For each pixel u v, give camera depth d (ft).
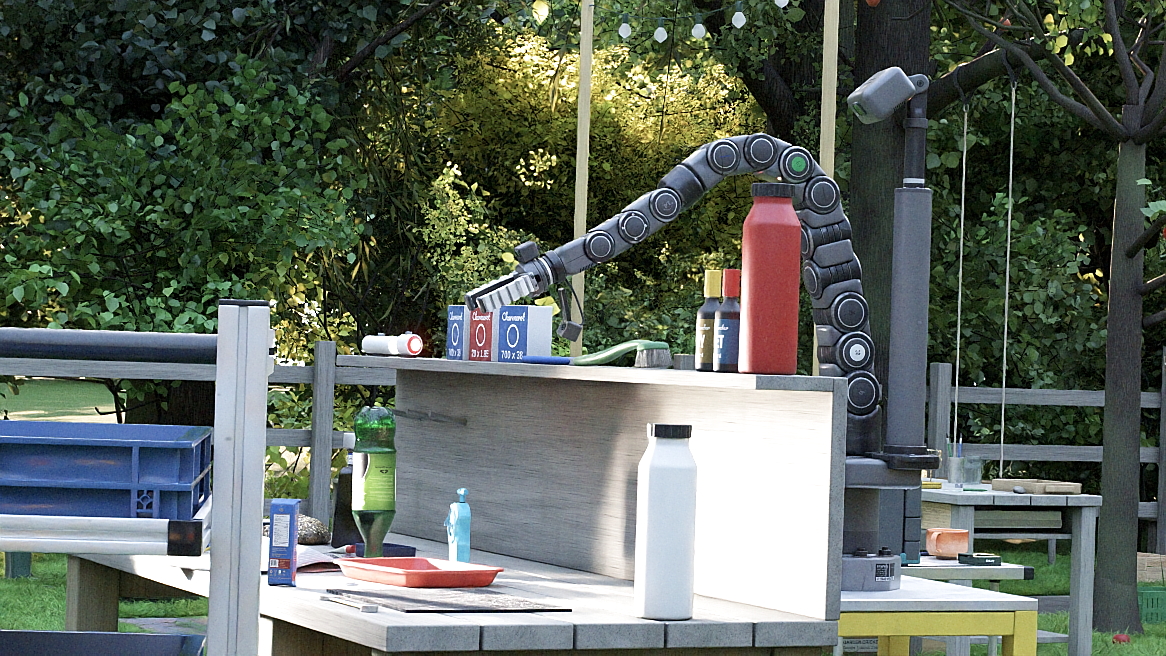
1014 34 67.839
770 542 12.082
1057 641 33.113
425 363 14.751
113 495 7.095
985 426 54.524
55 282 47.988
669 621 11.392
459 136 67.239
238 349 7.634
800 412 11.885
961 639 32.342
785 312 11.624
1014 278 56.960
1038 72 41.599
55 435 8.298
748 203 67.396
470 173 65.259
